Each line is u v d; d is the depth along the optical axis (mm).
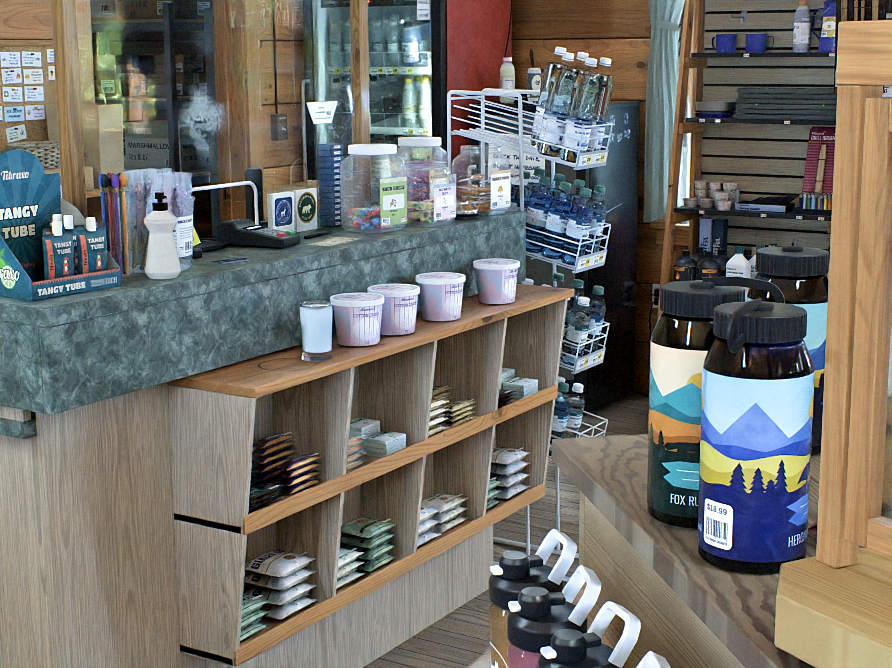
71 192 3032
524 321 4138
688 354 1245
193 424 3004
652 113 6466
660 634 1312
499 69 6516
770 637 1043
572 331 4207
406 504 3609
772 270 1474
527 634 1306
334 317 3306
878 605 964
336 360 3149
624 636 1222
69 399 2683
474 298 3922
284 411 3318
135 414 2952
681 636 1256
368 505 3674
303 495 3138
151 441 3000
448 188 3796
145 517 3007
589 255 4217
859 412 998
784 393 1135
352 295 3335
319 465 3290
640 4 6469
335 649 3653
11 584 2870
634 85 6551
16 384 2687
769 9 6033
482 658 1748
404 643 3920
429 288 3561
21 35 5175
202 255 3274
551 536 1453
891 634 917
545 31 6742
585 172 6049
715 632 1105
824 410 1026
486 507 3999
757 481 1148
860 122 971
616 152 6285
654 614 1327
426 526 3727
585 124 4103
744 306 1129
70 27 2983
